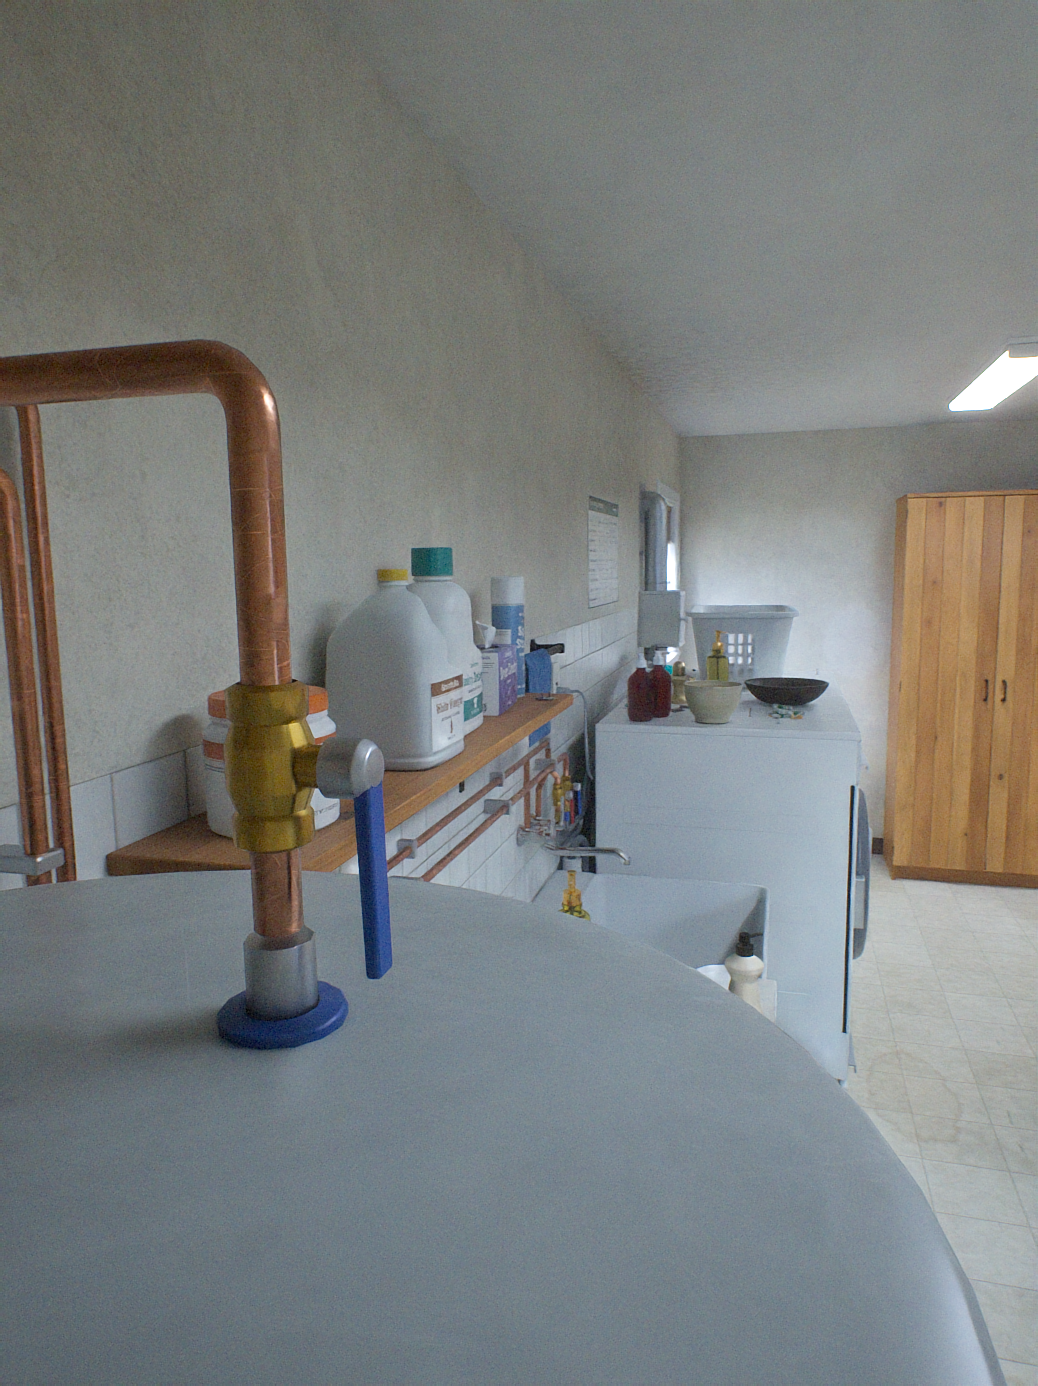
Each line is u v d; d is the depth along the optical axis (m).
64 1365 0.196
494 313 1.948
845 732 2.419
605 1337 0.204
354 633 1.173
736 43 1.302
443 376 1.668
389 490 1.451
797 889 2.502
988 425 5.000
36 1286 0.217
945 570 4.714
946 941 4.201
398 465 1.483
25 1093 0.295
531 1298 0.215
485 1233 0.235
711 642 3.244
